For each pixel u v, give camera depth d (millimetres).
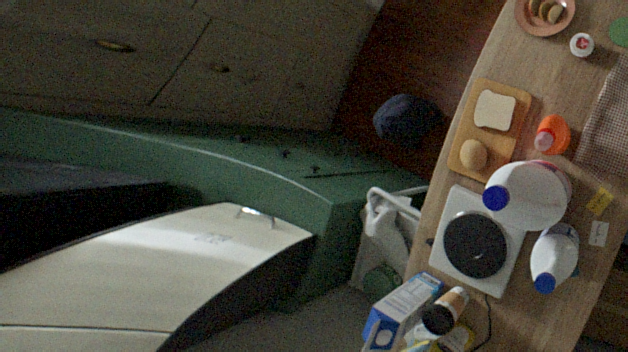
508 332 726
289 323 756
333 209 802
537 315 729
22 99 870
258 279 669
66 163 773
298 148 1081
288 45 1198
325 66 1414
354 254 981
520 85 762
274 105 1233
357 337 783
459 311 645
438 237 685
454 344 633
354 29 1515
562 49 768
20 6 830
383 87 1682
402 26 1705
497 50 768
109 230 674
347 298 903
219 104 1083
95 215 726
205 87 1041
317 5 1254
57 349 600
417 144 1667
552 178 567
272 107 1229
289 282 747
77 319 607
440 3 1713
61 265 635
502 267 678
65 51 874
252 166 799
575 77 764
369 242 972
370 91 1681
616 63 750
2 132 804
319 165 1022
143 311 609
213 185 795
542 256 592
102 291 618
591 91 762
